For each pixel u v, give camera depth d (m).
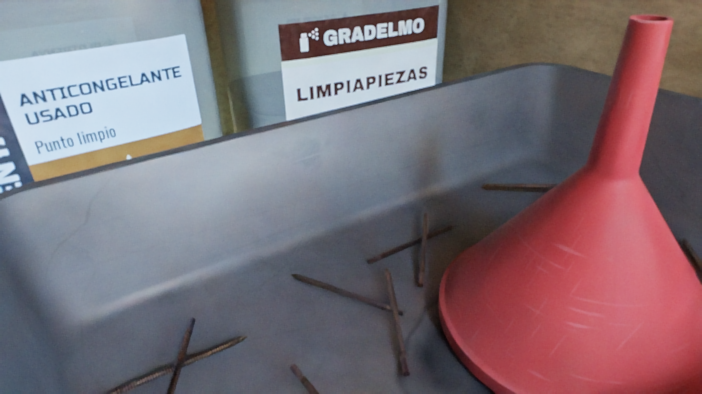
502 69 0.340
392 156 0.307
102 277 0.236
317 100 0.402
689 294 0.185
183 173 0.241
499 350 0.193
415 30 0.414
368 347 0.218
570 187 0.193
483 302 0.205
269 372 0.208
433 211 0.314
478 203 0.321
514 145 0.365
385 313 0.236
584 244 0.183
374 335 0.224
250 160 0.257
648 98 0.168
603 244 0.181
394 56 0.416
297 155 0.271
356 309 0.239
